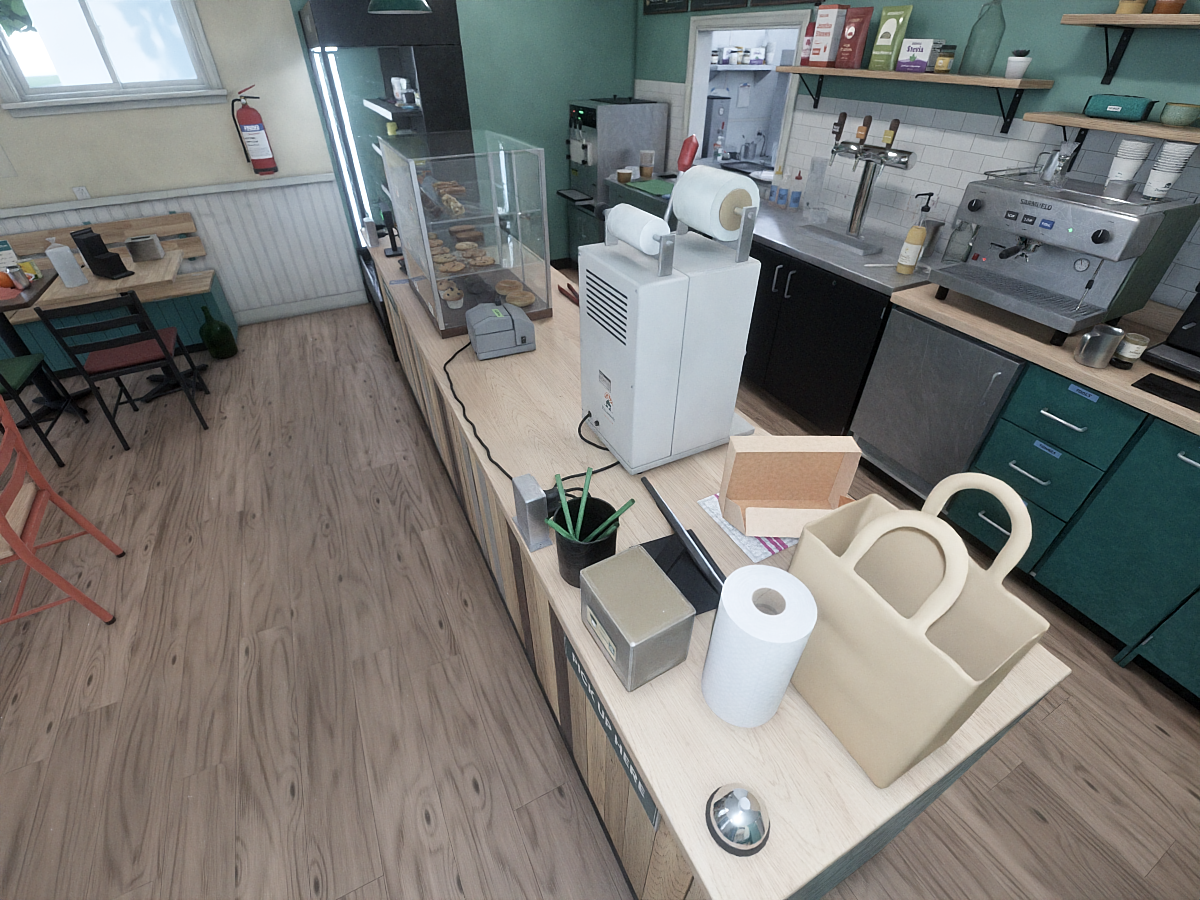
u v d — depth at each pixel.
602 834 1.439
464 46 3.755
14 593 2.059
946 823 1.450
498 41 3.832
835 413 2.686
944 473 2.203
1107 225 1.582
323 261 4.105
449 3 2.611
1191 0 1.618
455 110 2.884
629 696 0.831
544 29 3.920
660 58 4.043
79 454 2.783
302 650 1.880
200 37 3.108
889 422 2.378
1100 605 1.811
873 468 2.645
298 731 1.654
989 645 0.666
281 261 3.973
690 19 3.642
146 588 2.089
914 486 2.408
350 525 2.374
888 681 0.652
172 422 3.023
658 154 4.259
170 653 1.863
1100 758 1.576
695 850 0.668
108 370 2.648
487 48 3.825
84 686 1.758
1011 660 0.592
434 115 2.852
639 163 4.062
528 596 1.431
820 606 0.727
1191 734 1.624
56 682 1.767
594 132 3.985
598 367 1.226
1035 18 1.992
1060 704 1.713
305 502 2.493
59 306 3.277
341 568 2.179
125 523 2.376
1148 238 1.601
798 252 2.609
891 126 2.301
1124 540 1.696
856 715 0.721
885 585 0.798
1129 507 1.660
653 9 3.933
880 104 2.642
